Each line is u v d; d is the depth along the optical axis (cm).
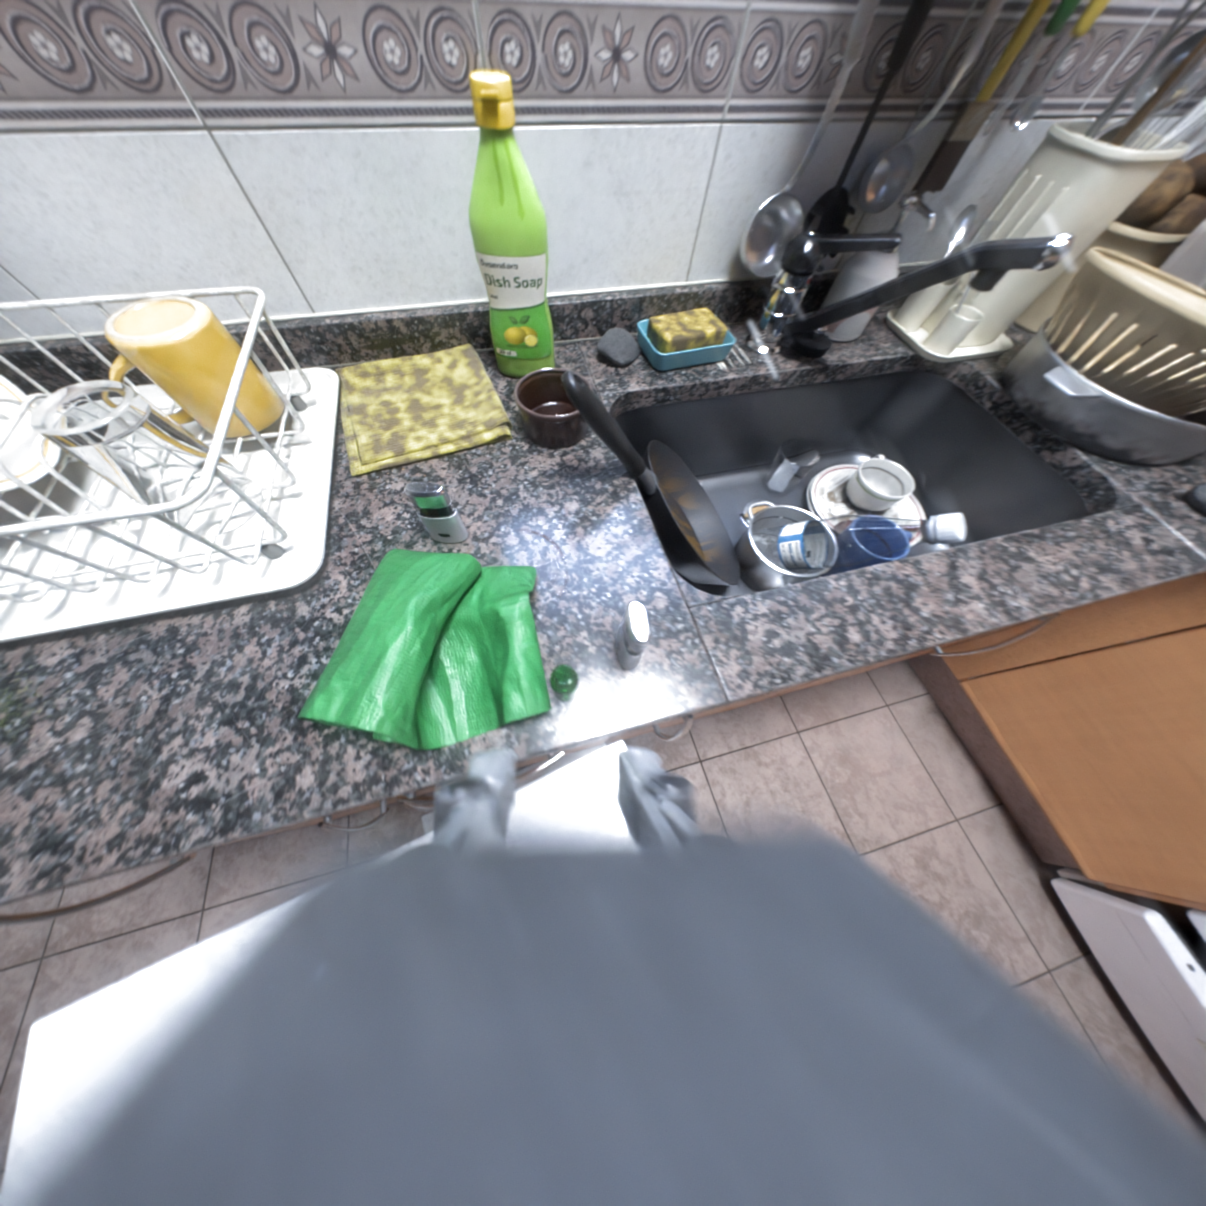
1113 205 41.6
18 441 32.6
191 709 27.9
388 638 24.7
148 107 29.9
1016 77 39.3
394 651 24.1
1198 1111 74.6
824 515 61.6
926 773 106.7
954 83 37.1
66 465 38.0
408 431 42.1
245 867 90.6
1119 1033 82.9
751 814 100.2
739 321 56.6
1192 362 38.3
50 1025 22.7
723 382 50.7
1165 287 46.7
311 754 26.8
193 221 35.7
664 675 30.6
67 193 32.5
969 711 107.3
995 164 48.5
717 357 50.6
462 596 31.6
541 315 42.2
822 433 65.4
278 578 32.9
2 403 33.0
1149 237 46.6
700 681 30.4
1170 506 42.0
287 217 37.0
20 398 34.0
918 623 33.8
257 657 29.9
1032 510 51.1
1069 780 82.6
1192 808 66.5
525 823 28.6
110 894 30.8
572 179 39.8
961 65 36.0
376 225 39.1
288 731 27.5
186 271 38.5
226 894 88.1
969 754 109.6
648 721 28.8
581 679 30.1
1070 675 79.7
